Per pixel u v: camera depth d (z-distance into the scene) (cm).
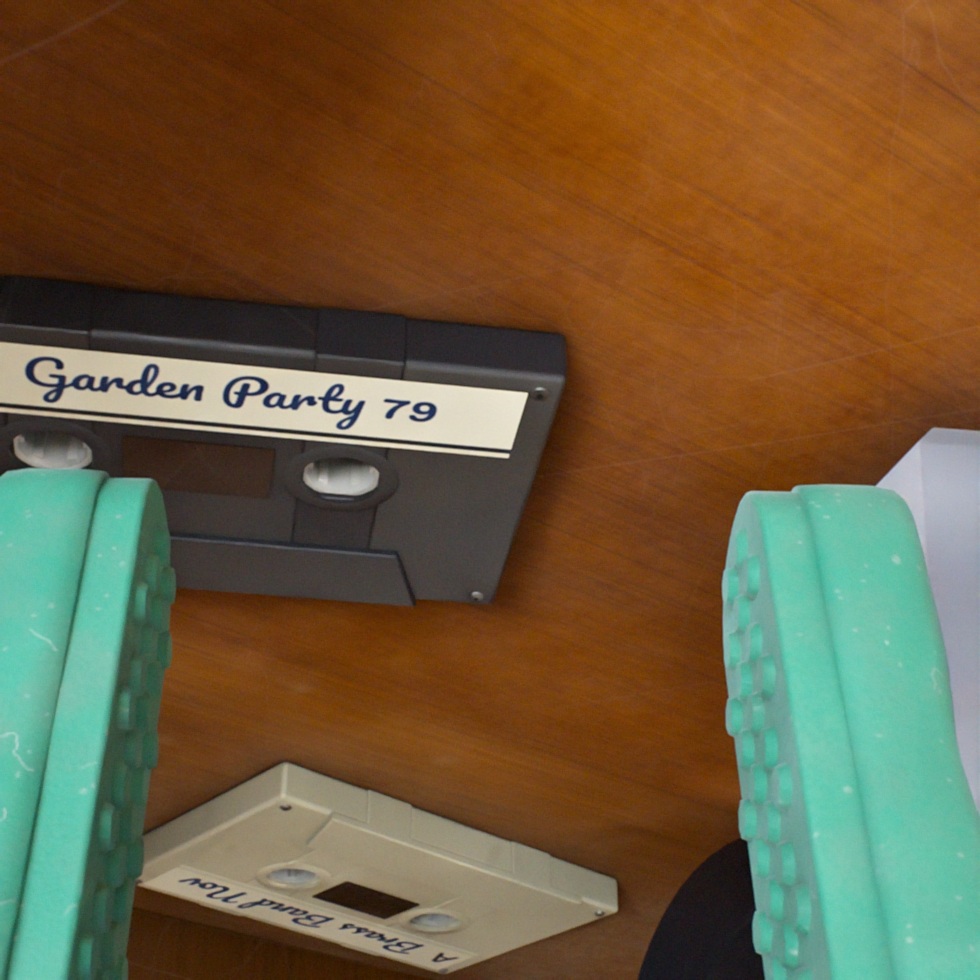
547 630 31.8
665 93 20.8
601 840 40.1
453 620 31.5
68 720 10.4
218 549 27.5
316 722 35.0
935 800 10.2
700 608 31.1
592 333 24.6
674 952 33.7
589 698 34.1
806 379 25.5
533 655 32.6
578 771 36.9
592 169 21.9
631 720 34.9
